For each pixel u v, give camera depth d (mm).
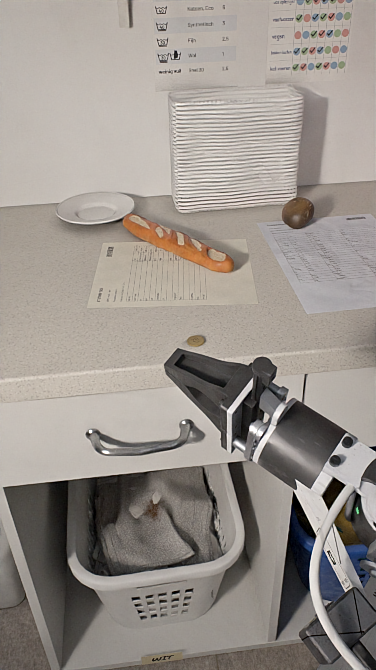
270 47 1020
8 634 1355
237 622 1264
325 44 1027
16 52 979
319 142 1129
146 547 1215
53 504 1278
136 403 774
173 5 965
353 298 822
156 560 1189
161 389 765
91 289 861
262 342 743
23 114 1036
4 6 939
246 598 1308
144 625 1246
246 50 1019
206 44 1005
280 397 419
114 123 1063
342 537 1220
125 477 1402
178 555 1201
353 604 354
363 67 1059
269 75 1046
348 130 1122
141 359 721
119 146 1088
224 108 1064
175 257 936
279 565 1070
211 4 971
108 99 1038
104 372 707
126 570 1187
